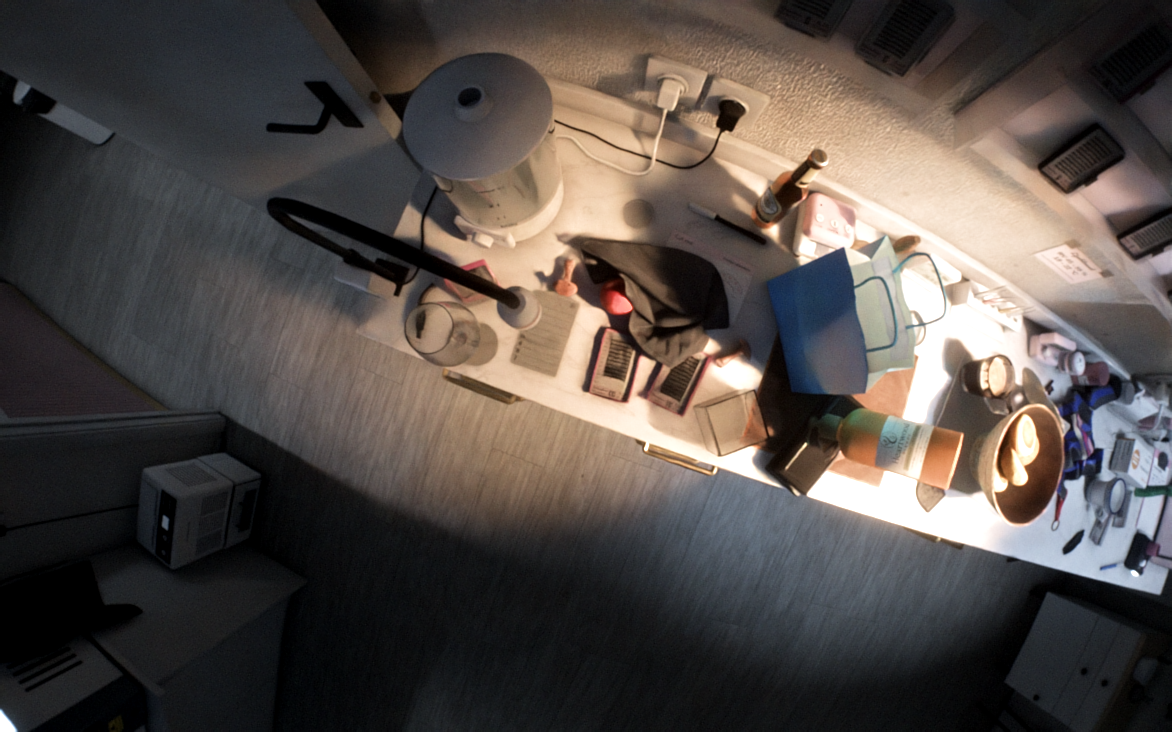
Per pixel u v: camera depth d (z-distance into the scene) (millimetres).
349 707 1560
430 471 1609
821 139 592
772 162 683
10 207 1677
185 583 1152
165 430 1265
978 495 710
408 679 1570
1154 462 710
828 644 1576
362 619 1581
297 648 1572
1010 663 1556
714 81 554
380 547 1596
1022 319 730
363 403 1620
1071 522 709
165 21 373
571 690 1570
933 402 723
